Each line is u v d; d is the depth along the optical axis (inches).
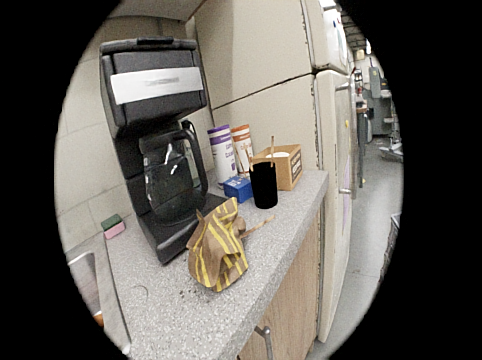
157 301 9.37
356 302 35.08
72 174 18.37
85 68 18.41
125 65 9.44
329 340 30.45
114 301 9.57
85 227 19.67
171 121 17.63
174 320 8.07
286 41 19.55
